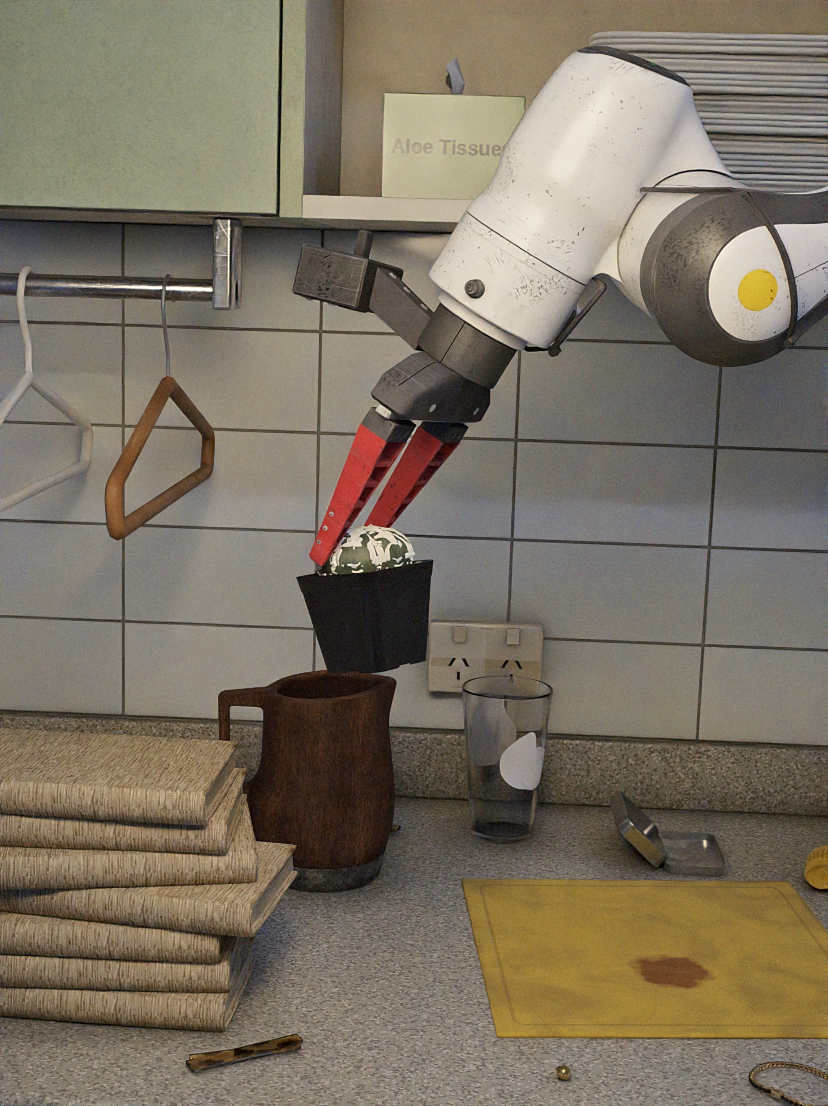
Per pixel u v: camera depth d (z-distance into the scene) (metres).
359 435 0.970
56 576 1.670
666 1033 1.166
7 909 1.159
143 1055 1.119
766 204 0.894
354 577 1.010
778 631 1.643
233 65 1.256
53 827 1.135
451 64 1.392
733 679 1.654
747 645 1.647
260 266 1.605
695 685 1.657
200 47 1.255
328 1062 1.117
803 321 0.918
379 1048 1.140
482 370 0.993
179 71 1.259
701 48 1.318
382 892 1.425
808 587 1.634
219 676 1.680
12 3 1.256
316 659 1.672
